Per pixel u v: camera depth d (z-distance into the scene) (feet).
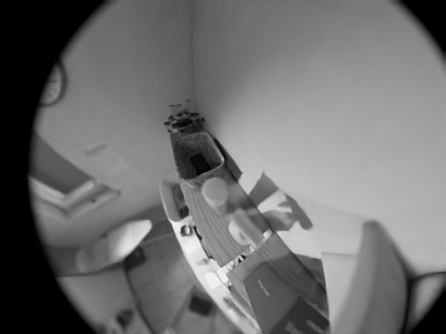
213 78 0.778
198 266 1.750
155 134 1.533
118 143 1.002
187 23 0.485
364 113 0.178
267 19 0.187
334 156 0.321
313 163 0.414
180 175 0.880
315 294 0.612
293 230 0.767
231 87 0.635
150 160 1.810
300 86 0.300
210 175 1.078
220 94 0.809
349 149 0.263
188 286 2.554
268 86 0.410
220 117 1.022
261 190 0.948
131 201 1.961
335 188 0.359
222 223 1.018
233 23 0.284
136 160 1.511
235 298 0.848
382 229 0.195
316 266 0.661
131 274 1.725
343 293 0.186
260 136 0.640
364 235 0.220
